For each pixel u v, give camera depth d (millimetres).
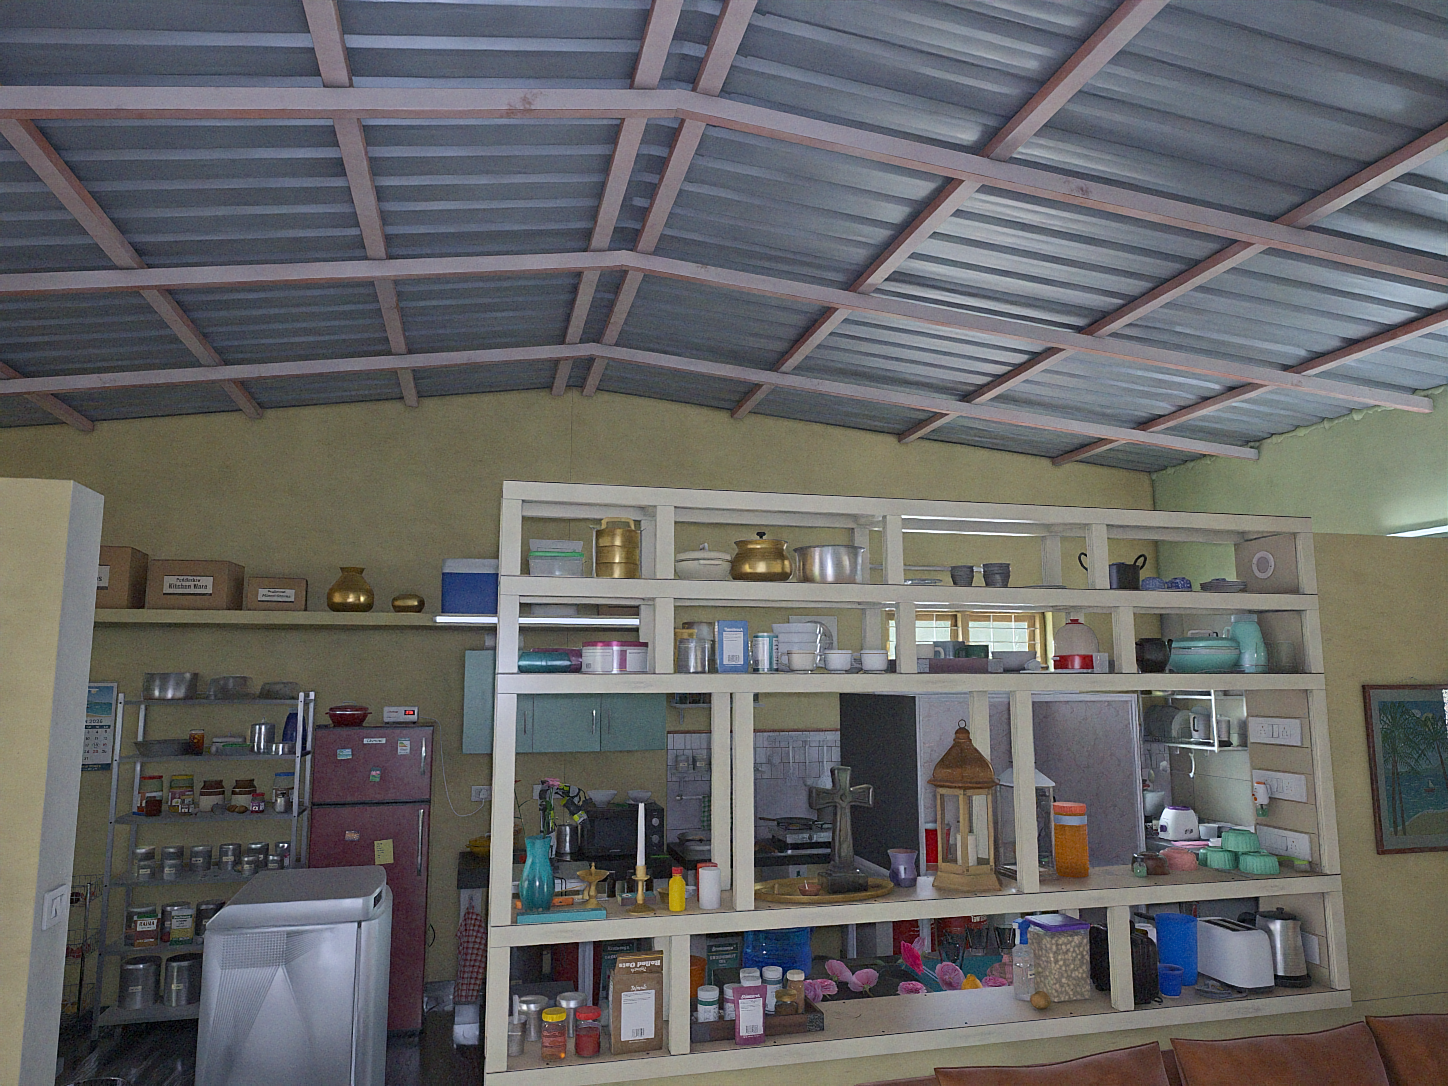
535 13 2723
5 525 2394
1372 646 3359
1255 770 3438
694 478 6552
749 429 6694
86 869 5400
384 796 5193
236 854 5469
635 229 4174
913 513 2955
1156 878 3089
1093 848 5361
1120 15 2648
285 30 2641
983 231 3956
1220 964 3136
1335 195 3422
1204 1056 2604
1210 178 3453
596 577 2694
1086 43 2796
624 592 2707
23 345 4469
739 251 4306
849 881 2875
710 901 2690
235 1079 3767
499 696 2589
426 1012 5471
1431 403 5261
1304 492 6066
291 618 5315
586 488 2719
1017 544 7087
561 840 5846
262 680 5742
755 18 2843
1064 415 6230
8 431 5586
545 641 6172
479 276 4450
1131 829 5060
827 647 6653
